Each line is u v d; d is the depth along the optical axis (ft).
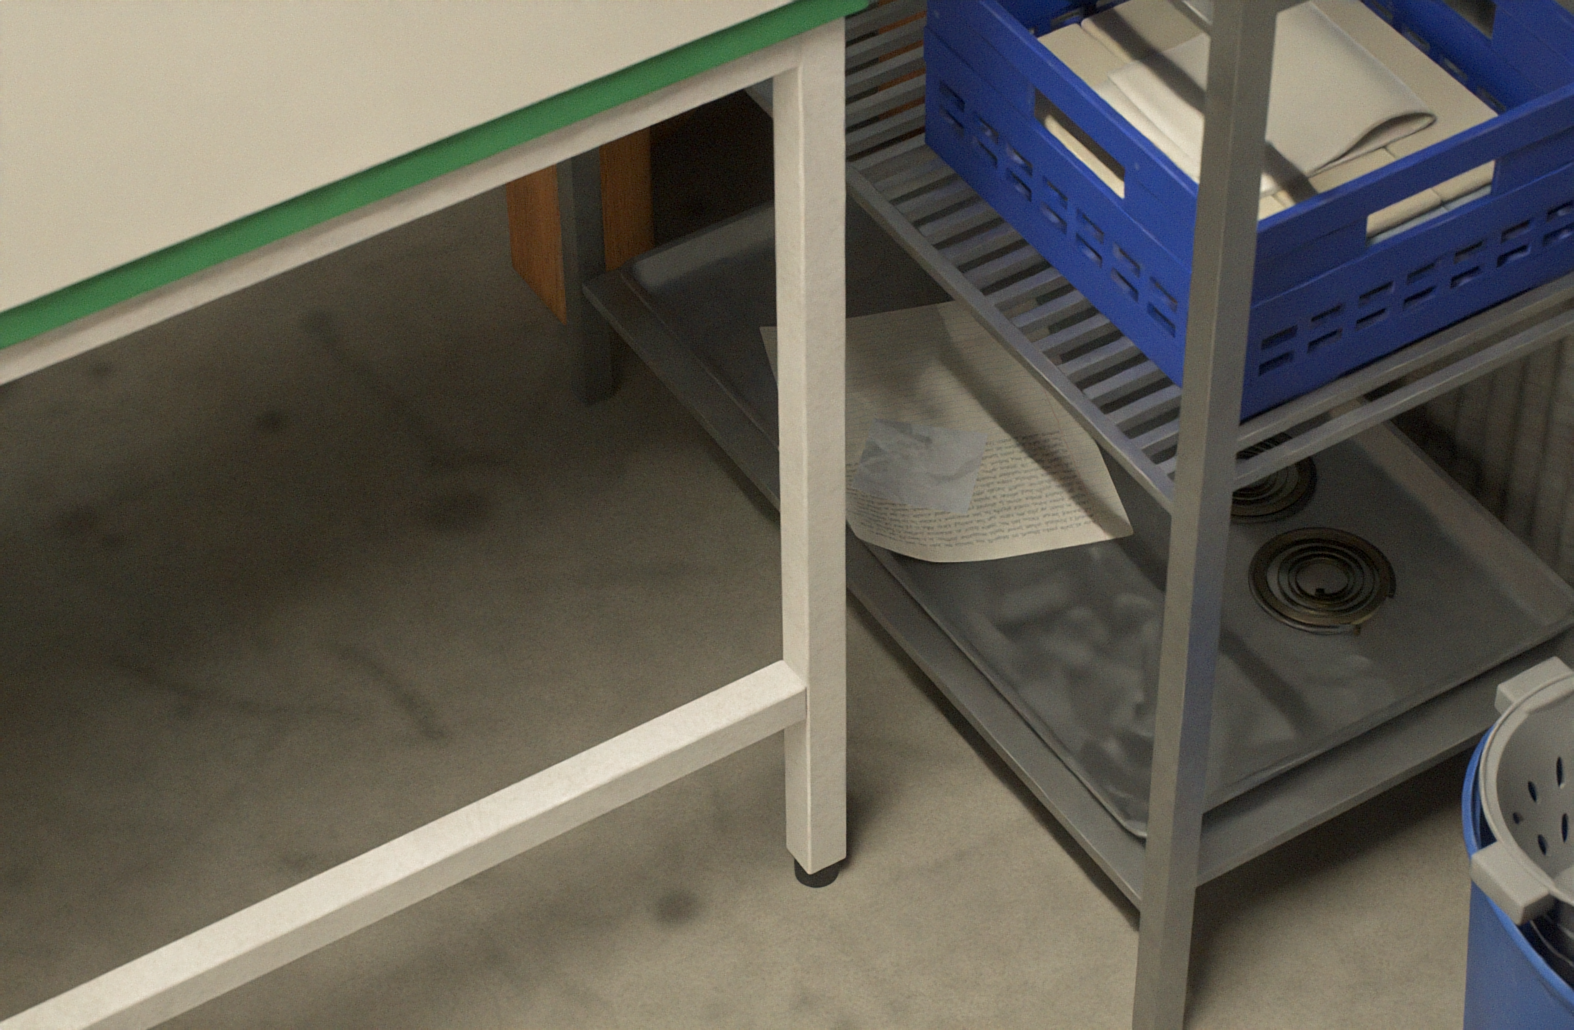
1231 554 9.382
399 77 6.904
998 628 9.218
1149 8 8.520
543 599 9.914
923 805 9.410
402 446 10.318
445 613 9.883
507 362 10.546
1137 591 9.298
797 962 9.073
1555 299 8.229
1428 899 9.184
